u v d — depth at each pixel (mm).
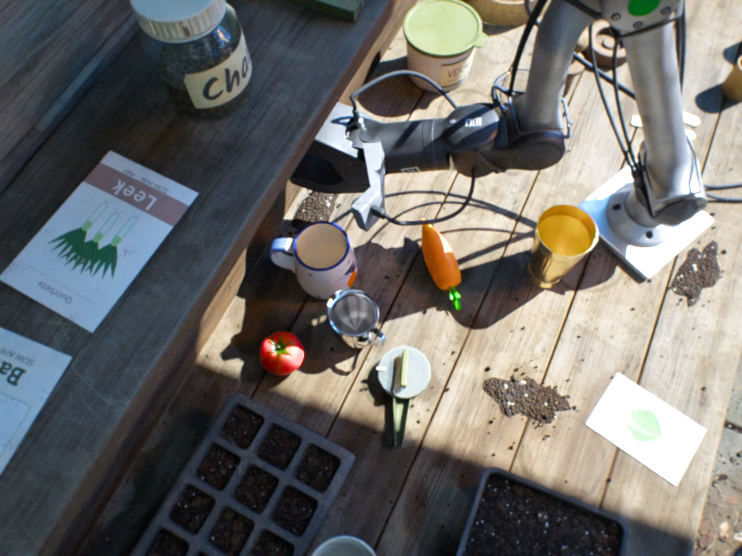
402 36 1090
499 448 783
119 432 393
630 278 878
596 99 1019
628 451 775
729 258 888
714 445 778
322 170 816
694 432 783
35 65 456
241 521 714
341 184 793
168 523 708
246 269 880
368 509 758
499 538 701
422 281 887
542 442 785
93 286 429
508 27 1093
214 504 723
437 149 738
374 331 784
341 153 748
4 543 361
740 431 1566
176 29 407
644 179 816
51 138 487
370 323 858
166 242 444
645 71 615
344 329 856
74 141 485
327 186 801
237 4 545
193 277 431
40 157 479
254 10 541
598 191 927
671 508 748
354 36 524
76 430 388
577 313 859
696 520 741
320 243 882
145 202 455
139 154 478
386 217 673
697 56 1051
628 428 787
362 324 859
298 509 717
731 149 968
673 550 728
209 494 720
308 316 868
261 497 724
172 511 721
